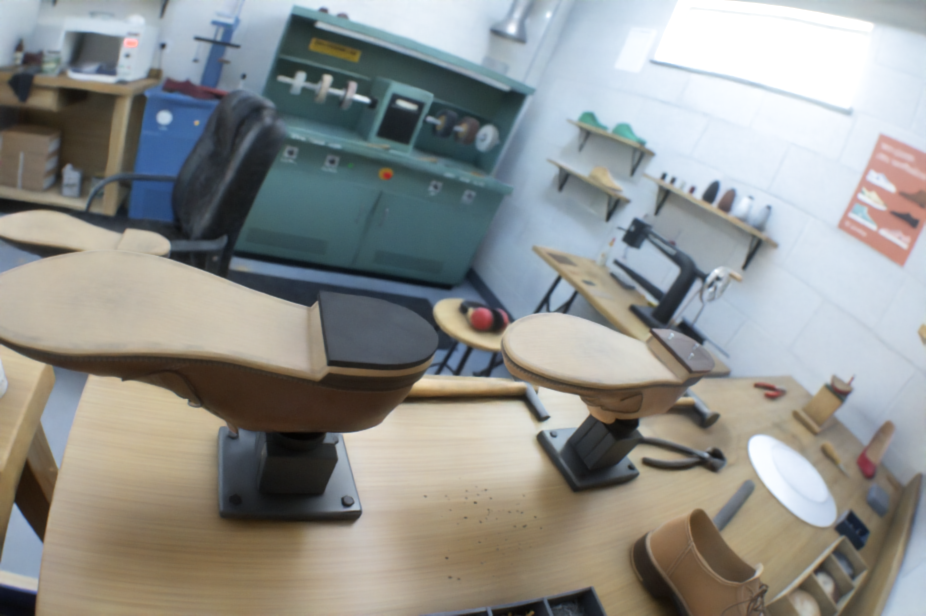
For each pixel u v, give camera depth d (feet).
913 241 2.698
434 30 8.109
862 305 3.220
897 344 2.766
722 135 5.134
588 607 0.963
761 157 4.567
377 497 1.218
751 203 4.468
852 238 3.410
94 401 1.099
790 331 4.001
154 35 6.237
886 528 1.589
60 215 1.721
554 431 1.705
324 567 0.941
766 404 2.854
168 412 1.201
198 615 0.691
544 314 1.321
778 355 4.084
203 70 7.257
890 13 2.535
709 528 1.143
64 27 4.947
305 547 0.978
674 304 4.744
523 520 1.292
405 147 7.948
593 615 0.932
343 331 0.875
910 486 2.011
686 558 1.032
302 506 1.053
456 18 8.064
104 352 0.599
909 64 2.497
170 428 1.152
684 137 5.746
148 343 0.657
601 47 7.547
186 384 0.731
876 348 2.988
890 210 2.962
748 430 2.354
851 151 3.401
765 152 4.511
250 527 0.972
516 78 9.189
